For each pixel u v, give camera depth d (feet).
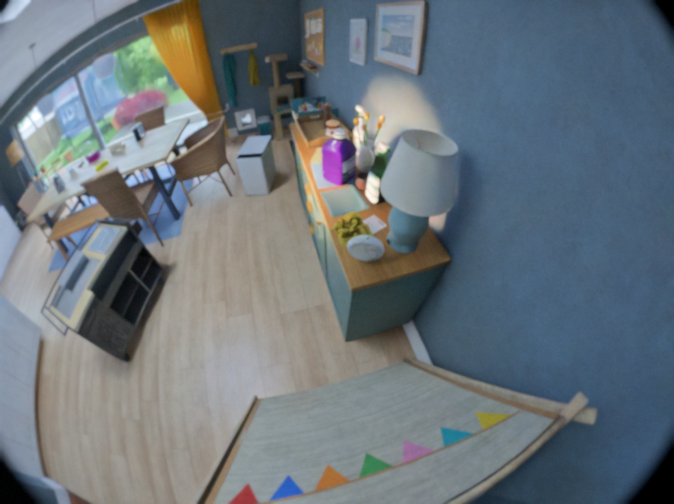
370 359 4.485
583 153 1.029
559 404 1.065
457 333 3.093
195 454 2.909
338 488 1.195
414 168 2.027
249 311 5.187
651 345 0.450
